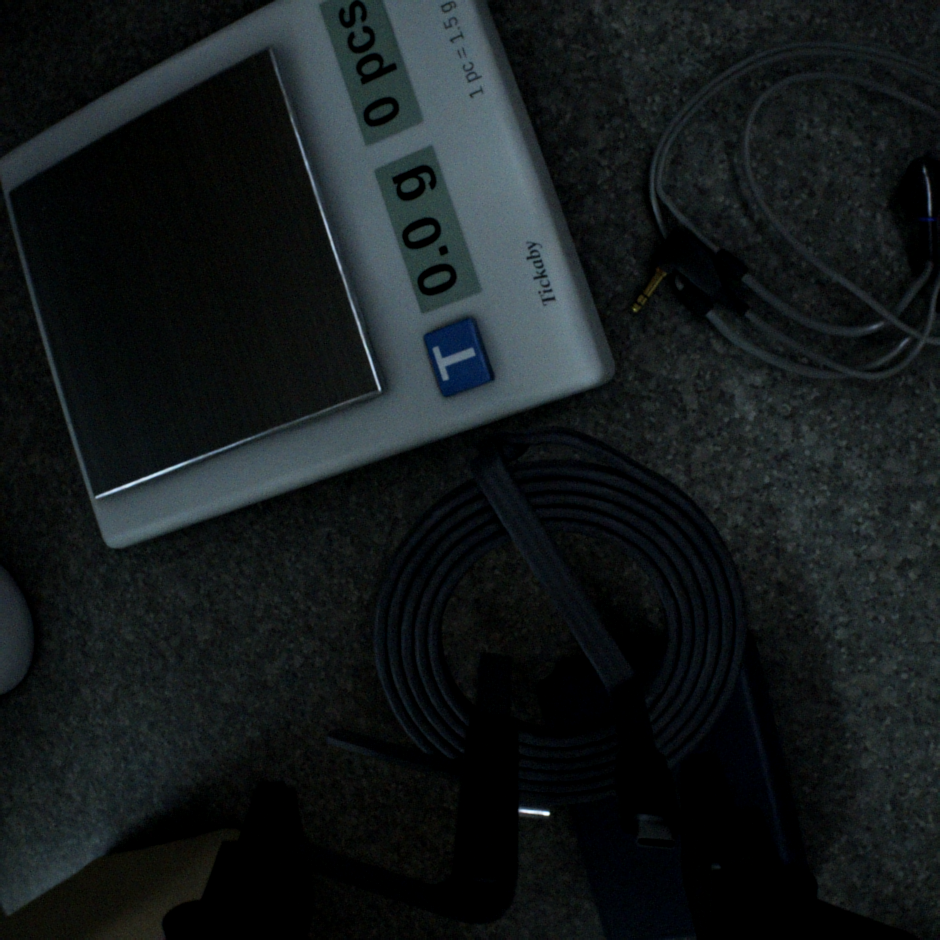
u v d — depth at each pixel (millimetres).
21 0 469
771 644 395
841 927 179
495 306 378
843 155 367
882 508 377
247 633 465
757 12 370
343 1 382
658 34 382
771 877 189
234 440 409
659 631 408
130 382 421
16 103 475
